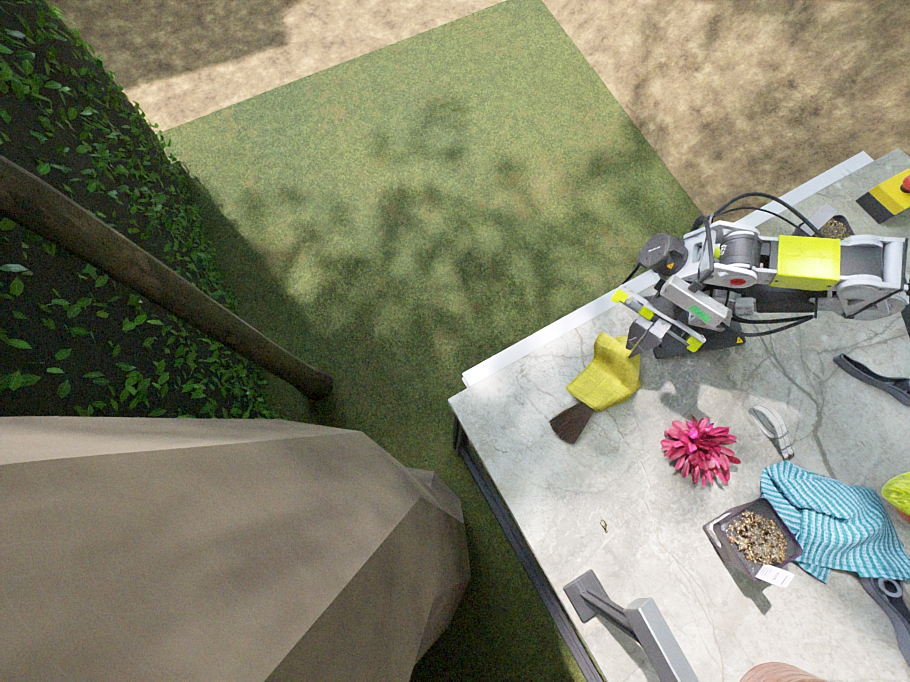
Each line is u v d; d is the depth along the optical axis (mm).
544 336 991
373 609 331
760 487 902
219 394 1258
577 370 967
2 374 580
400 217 2019
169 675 150
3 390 571
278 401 1785
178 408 961
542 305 1906
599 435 929
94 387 739
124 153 1381
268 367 1327
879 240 701
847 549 839
